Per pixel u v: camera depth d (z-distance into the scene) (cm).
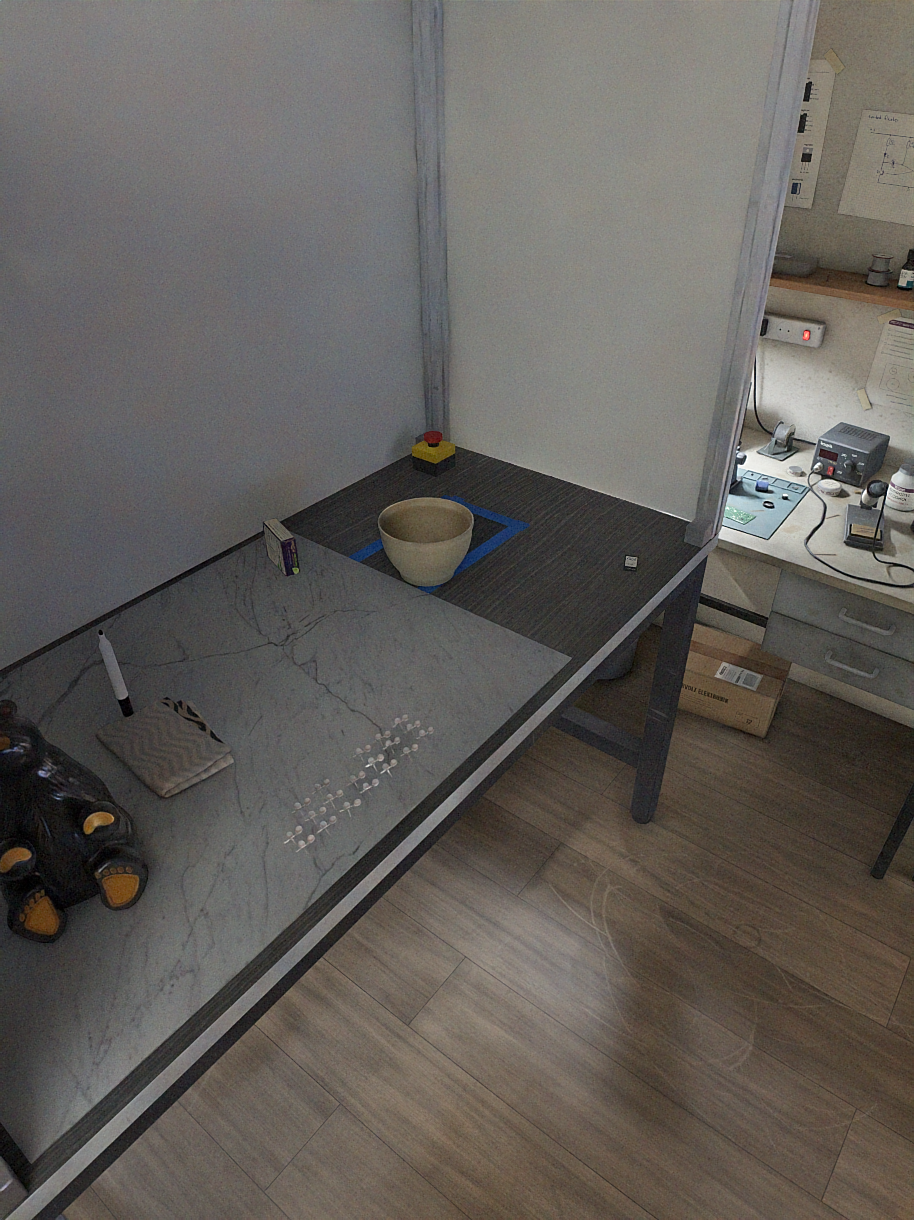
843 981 162.4
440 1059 151.4
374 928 174.6
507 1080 148.0
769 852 189.4
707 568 242.6
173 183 114.4
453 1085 147.4
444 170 151.6
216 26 110.4
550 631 126.9
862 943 169.3
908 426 188.0
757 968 165.4
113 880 84.0
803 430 204.5
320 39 124.3
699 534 145.8
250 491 147.9
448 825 104.9
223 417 137.0
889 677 156.7
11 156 96.3
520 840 193.7
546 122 135.1
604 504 160.9
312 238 138.0
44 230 102.8
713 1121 141.2
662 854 189.6
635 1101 144.4
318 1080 148.2
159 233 115.6
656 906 178.1
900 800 201.4
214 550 146.1
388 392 168.1
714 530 148.8
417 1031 155.9
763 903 178.1
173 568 140.1
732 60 113.1
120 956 81.8
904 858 186.9
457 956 169.0
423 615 130.4
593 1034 154.9
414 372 172.3
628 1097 145.0
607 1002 160.2
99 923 84.9
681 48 116.5
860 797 202.5
